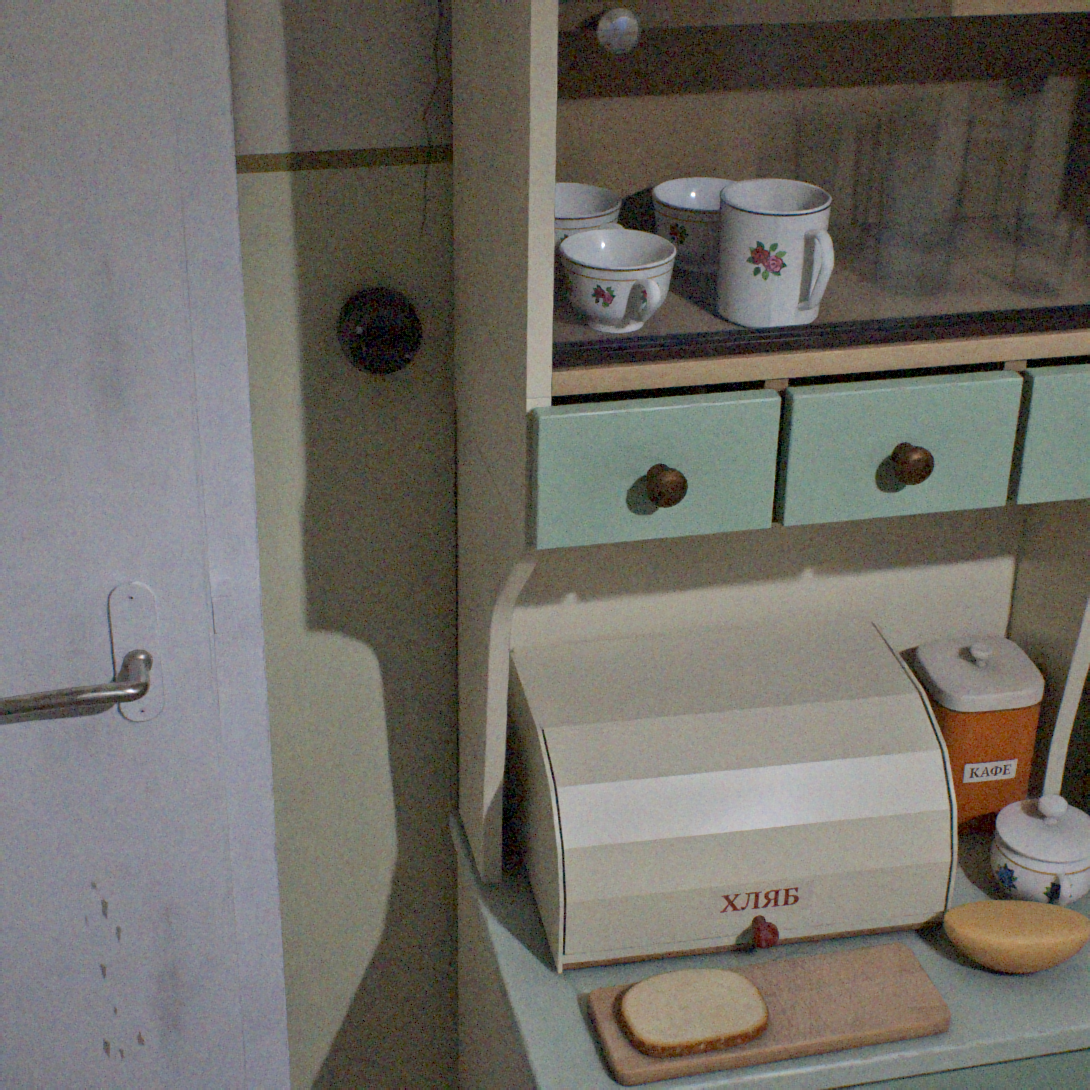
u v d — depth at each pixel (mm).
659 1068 1507
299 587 1710
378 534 1703
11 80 1405
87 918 1754
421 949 1926
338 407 1639
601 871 1586
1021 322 1420
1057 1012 1592
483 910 1697
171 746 1691
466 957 1860
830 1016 1560
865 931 1664
